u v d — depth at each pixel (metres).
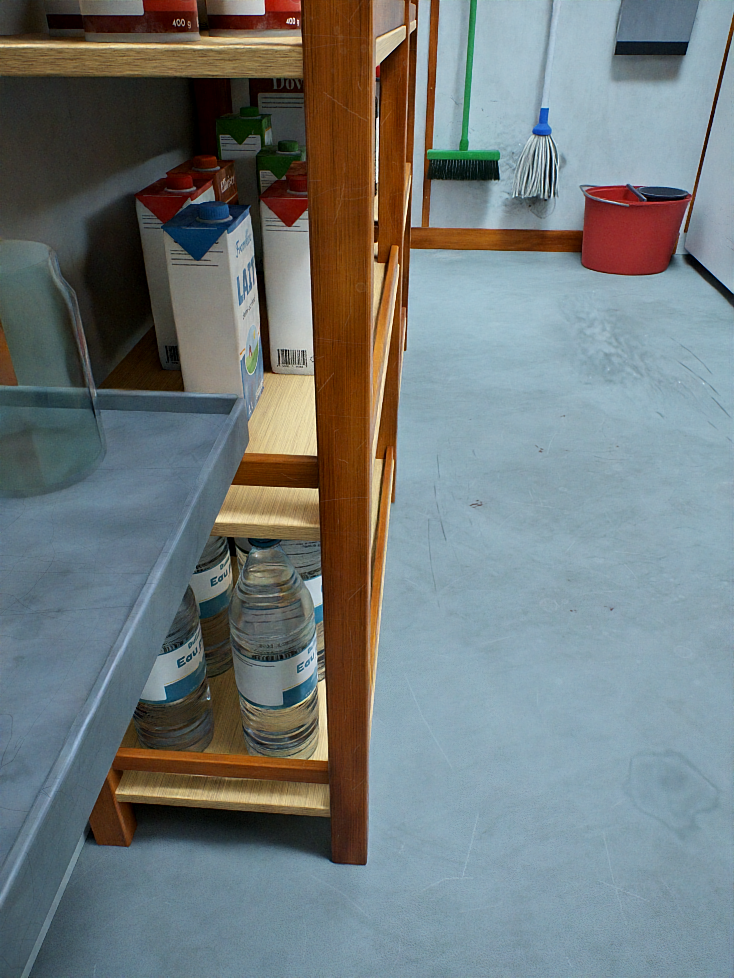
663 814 0.897
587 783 0.933
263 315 1.005
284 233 0.755
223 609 0.901
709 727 1.006
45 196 0.712
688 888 0.821
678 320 2.333
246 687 0.768
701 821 0.889
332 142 0.439
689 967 0.753
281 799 0.802
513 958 0.760
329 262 0.478
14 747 0.259
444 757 0.965
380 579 1.067
